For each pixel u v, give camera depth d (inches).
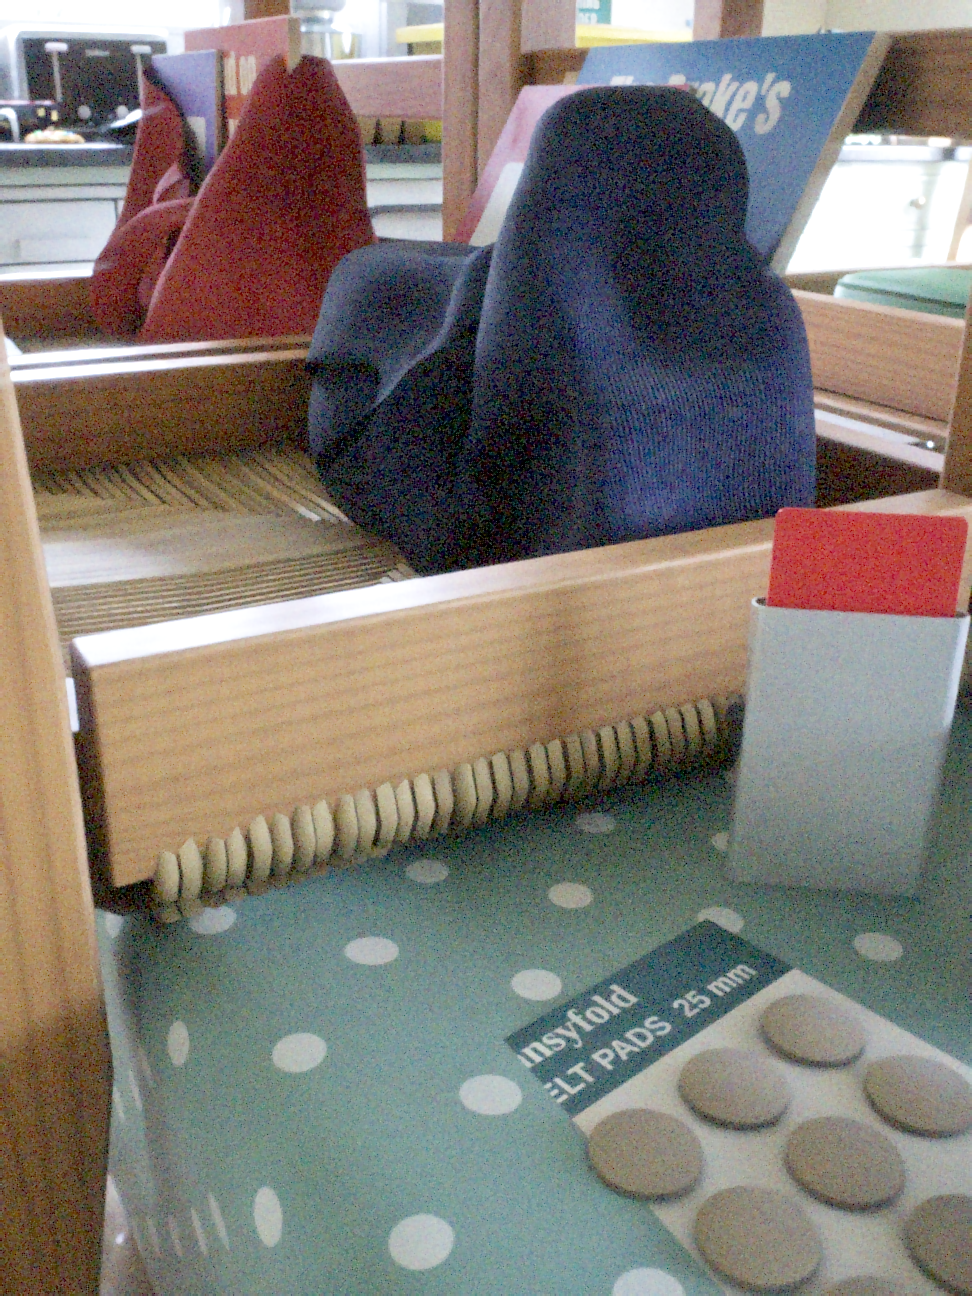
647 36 92.33
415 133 92.65
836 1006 12.63
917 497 18.07
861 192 113.28
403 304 23.78
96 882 13.76
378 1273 9.69
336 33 92.11
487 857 15.39
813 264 113.38
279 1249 10.43
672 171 18.47
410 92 32.48
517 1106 11.44
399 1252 9.82
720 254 18.00
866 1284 9.61
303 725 13.61
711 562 15.70
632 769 16.12
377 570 20.65
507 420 19.66
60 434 25.58
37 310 39.92
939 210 118.66
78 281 40.24
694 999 12.90
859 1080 11.84
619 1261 9.87
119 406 25.96
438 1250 9.82
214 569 20.83
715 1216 10.20
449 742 14.66
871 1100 11.51
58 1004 12.94
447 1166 10.64
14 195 81.23
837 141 18.61
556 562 15.25
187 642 12.83
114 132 83.90
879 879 14.70
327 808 14.12
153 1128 14.91
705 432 17.59
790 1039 12.17
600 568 15.07
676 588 15.56
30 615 11.42
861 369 35.78
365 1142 10.84
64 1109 13.41
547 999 12.93
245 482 25.58
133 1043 14.46
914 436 33.56
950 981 13.30
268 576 20.55
